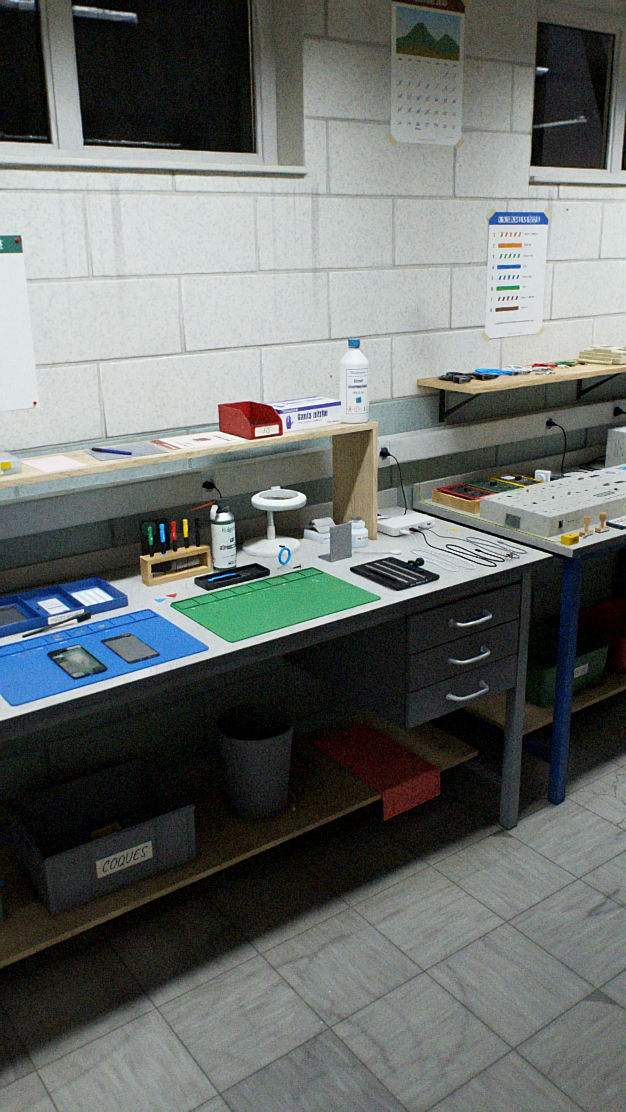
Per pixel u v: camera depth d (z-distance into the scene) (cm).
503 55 302.5
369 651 261.3
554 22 331.1
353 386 266.9
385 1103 200.7
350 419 270.1
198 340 262.7
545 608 385.9
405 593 240.0
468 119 300.4
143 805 273.2
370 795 279.0
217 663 206.2
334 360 292.2
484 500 301.6
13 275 228.7
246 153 273.4
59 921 229.1
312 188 272.7
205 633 217.4
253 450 282.4
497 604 262.7
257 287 269.7
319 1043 216.0
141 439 259.8
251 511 287.5
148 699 281.7
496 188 314.5
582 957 240.4
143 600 238.3
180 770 295.3
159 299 252.8
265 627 219.2
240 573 255.4
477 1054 212.3
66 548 254.4
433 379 311.9
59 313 237.7
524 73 309.8
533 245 331.0
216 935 250.3
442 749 303.6
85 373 245.7
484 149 307.3
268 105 272.7
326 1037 217.6
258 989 231.9
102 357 247.3
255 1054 213.3
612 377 350.8
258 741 257.6
